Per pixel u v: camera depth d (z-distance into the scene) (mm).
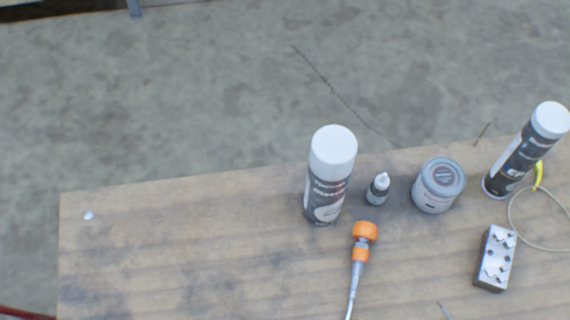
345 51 2250
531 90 2179
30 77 2158
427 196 909
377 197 923
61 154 2001
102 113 2086
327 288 887
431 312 873
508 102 2149
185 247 914
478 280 871
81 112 2086
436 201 908
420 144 2052
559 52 2275
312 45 2261
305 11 2346
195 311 866
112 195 955
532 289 893
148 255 907
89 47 2232
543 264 913
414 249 921
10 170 1966
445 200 901
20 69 2175
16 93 2121
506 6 2387
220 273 895
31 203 1908
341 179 776
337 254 914
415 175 986
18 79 2152
